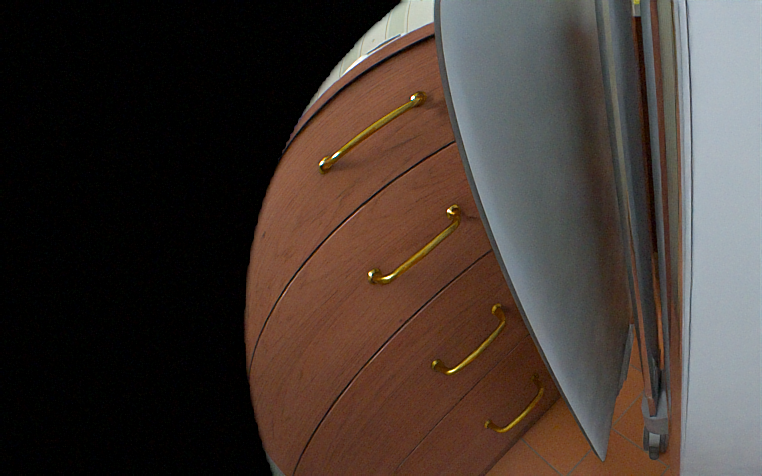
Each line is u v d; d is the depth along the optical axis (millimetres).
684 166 108
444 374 430
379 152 241
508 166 173
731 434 266
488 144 148
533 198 211
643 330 422
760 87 85
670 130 96
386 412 380
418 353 406
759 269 141
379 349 349
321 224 212
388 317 344
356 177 230
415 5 263
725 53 78
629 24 207
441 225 363
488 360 531
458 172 347
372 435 363
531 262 219
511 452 720
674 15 66
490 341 462
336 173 202
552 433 751
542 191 223
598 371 401
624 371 527
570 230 286
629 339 565
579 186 296
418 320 388
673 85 84
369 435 358
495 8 104
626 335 561
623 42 199
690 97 91
